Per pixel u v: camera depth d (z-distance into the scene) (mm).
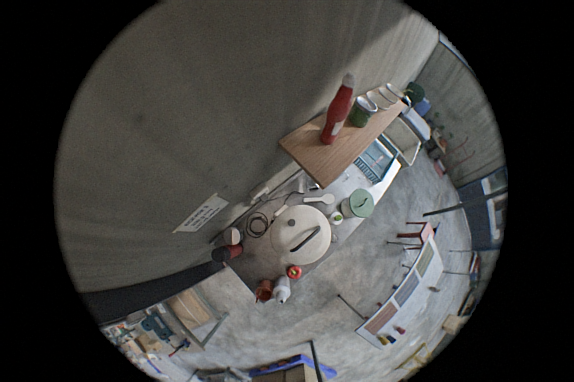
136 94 67
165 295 474
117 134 76
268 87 207
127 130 87
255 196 556
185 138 179
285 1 53
